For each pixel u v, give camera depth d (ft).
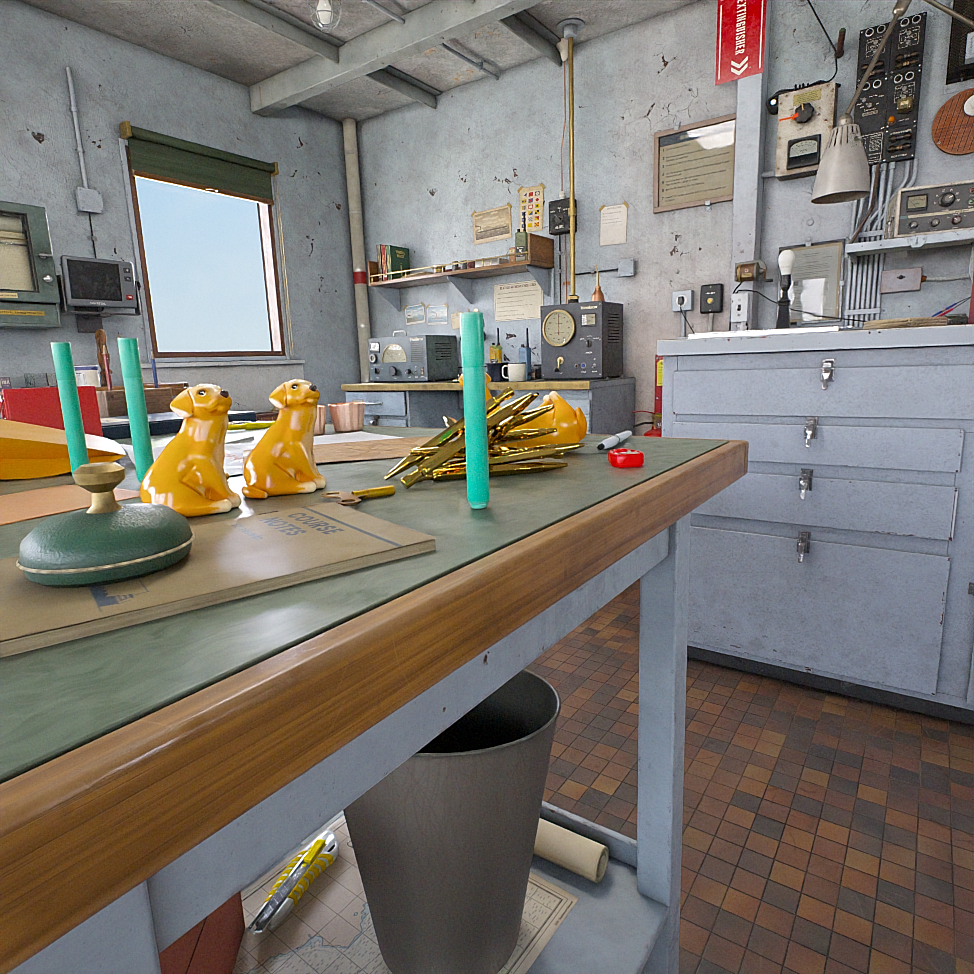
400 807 2.013
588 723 5.482
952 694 5.183
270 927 2.452
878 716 5.427
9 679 0.674
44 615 0.798
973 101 6.870
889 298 7.766
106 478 0.946
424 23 8.288
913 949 3.320
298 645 0.736
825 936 3.412
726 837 4.135
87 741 0.563
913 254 7.553
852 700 5.688
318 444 2.562
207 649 0.729
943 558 5.029
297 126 11.277
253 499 1.566
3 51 7.746
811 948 3.346
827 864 3.888
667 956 2.562
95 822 0.517
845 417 5.276
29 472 2.034
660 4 8.440
